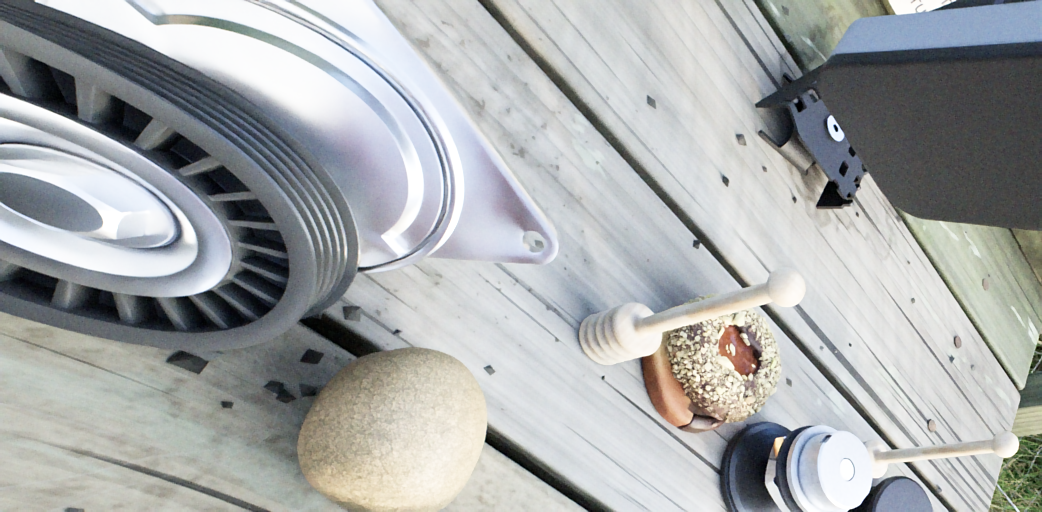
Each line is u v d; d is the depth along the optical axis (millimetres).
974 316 552
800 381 403
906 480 428
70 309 196
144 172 183
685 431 338
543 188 300
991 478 553
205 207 186
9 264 192
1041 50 67
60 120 179
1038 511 2244
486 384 277
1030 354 616
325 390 221
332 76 196
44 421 207
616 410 317
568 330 303
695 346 315
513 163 292
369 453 211
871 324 456
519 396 286
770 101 387
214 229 188
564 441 298
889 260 475
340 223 206
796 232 411
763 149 397
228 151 182
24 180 181
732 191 377
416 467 215
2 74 178
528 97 299
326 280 205
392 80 204
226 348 201
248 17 194
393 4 268
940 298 518
